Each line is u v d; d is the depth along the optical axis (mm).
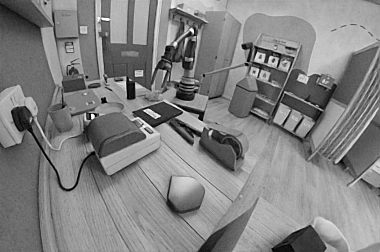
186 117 624
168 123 551
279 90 2367
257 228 185
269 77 2431
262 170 1349
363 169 1008
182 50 2140
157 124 515
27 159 180
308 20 1492
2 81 132
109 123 294
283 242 147
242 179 354
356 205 882
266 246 156
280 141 1991
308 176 1321
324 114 1724
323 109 1832
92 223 186
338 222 747
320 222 486
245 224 197
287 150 1784
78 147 336
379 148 846
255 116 2752
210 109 2594
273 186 1159
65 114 354
